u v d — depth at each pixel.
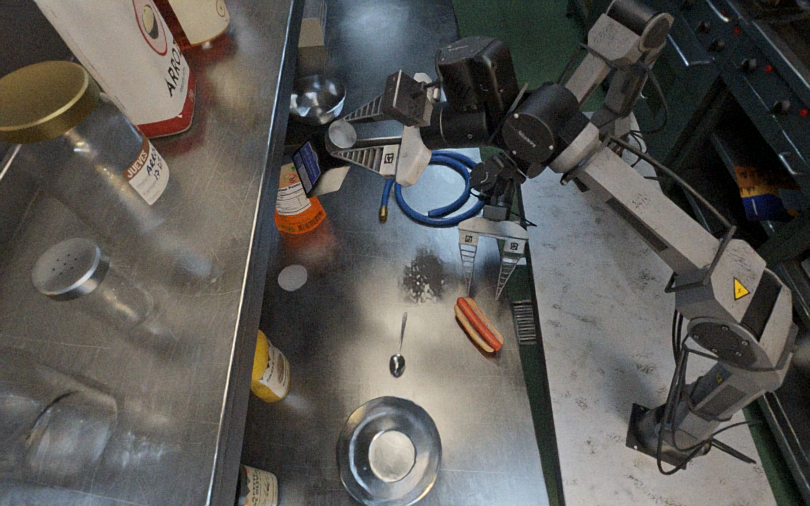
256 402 0.819
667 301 0.864
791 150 1.257
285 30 0.555
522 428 0.771
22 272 0.375
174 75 0.434
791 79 1.227
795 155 1.245
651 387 0.777
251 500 0.611
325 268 0.969
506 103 0.428
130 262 0.375
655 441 0.681
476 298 0.911
